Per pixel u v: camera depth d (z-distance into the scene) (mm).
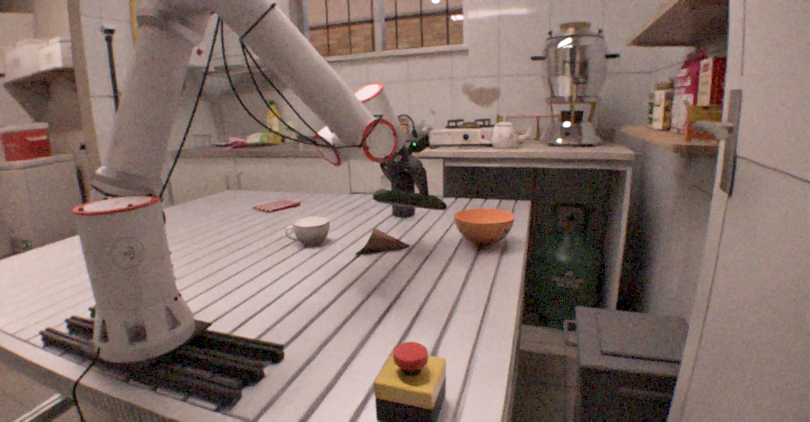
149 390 529
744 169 550
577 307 1236
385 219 1360
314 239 1091
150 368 539
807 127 371
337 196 1757
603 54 1630
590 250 1877
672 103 1122
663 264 1536
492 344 616
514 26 2047
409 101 2343
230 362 555
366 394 518
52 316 727
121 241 520
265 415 481
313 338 650
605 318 1134
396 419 459
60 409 1181
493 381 532
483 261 950
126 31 2088
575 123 1727
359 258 998
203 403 501
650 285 1711
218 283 881
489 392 511
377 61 2348
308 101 688
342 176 1956
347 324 690
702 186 1161
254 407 495
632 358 965
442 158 1763
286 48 624
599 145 1766
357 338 646
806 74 367
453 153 1727
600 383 970
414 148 993
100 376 555
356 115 718
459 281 845
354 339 644
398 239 1143
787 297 403
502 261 946
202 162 2246
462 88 2221
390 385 450
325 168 1978
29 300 795
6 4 3518
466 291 798
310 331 671
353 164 1919
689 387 704
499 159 1695
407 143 994
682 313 1265
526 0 1993
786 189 424
